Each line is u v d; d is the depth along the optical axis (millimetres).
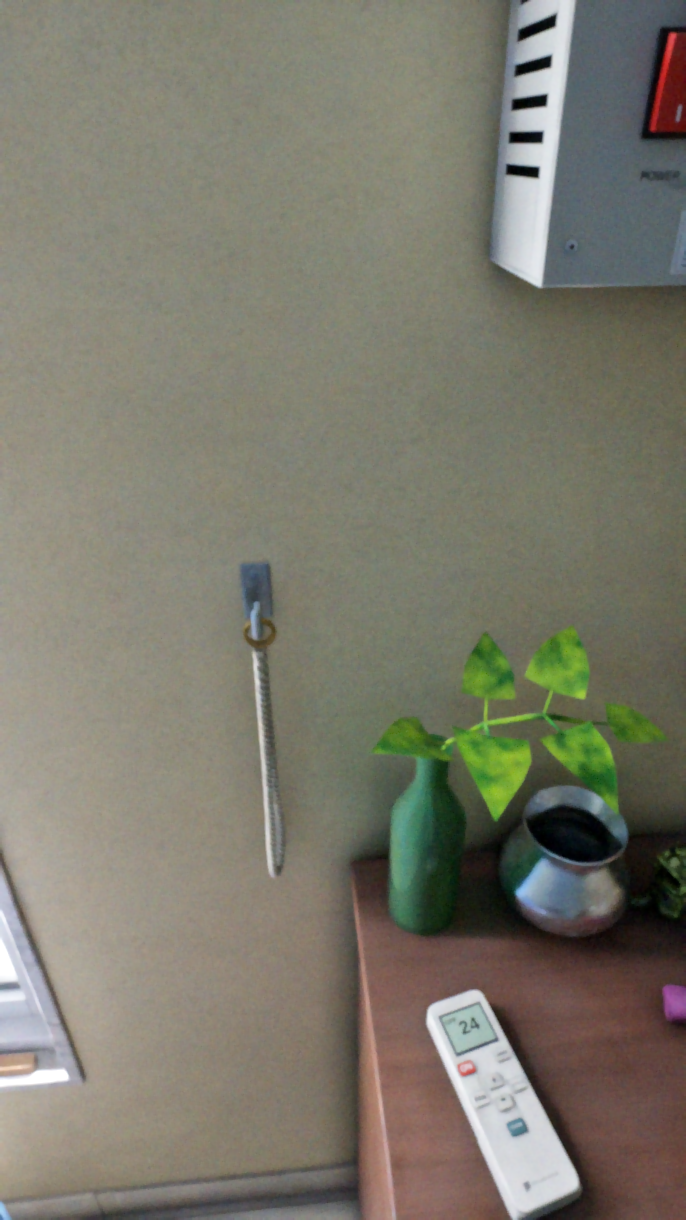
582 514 586
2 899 755
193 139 431
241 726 670
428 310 494
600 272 391
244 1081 998
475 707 682
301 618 615
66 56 405
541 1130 537
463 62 422
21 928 782
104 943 818
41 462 527
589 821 694
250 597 598
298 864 775
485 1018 605
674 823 792
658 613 643
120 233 454
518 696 679
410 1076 587
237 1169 1134
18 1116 997
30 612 590
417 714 680
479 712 685
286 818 737
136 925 806
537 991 644
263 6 401
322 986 896
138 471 536
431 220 465
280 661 636
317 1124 1080
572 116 352
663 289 499
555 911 647
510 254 437
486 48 420
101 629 604
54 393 502
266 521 566
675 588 631
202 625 610
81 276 465
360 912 713
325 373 511
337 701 664
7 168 431
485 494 569
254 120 429
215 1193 1156
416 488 562
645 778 751
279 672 642
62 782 688
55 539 559
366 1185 917
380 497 564
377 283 482
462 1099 565
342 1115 1072
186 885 778
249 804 723
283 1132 1084
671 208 377
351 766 708
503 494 571
